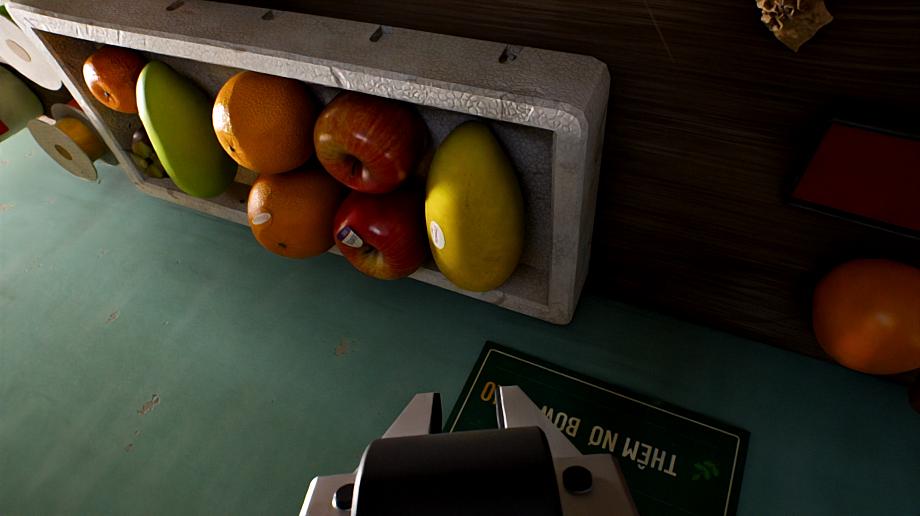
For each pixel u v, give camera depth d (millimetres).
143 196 667
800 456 406
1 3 575
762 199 363
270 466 441
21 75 675
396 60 358
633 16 314
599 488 117
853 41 275
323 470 435
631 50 329
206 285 567
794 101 309
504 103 326
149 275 584
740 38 297
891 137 291
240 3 435
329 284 552
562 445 157
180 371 505
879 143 295
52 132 601
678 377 454
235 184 599
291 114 411
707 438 417
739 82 315
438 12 366
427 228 420
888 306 314
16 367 526
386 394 470
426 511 92
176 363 511
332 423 459
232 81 414
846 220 332
